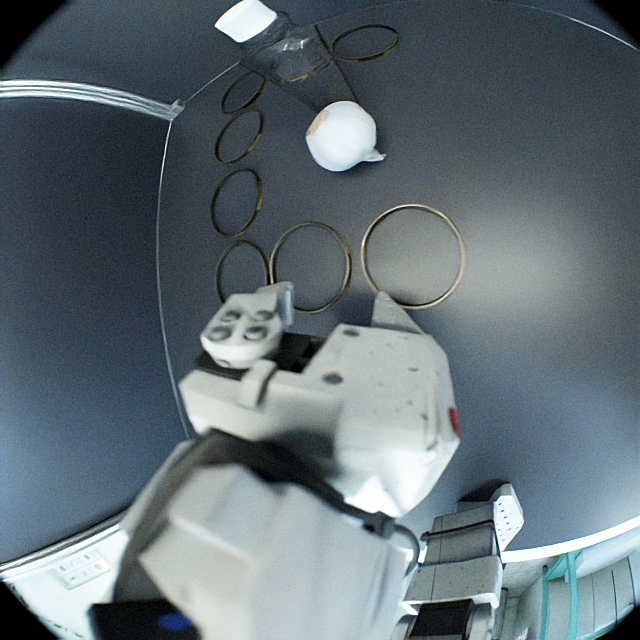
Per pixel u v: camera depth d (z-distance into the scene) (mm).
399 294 169
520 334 136
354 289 182
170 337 302
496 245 135
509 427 144
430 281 158
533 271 126
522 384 138
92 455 184
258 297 87
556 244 115
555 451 125
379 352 64
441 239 151
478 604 58
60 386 163
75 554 82
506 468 145
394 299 171
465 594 60
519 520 126
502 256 135
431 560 101
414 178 151
